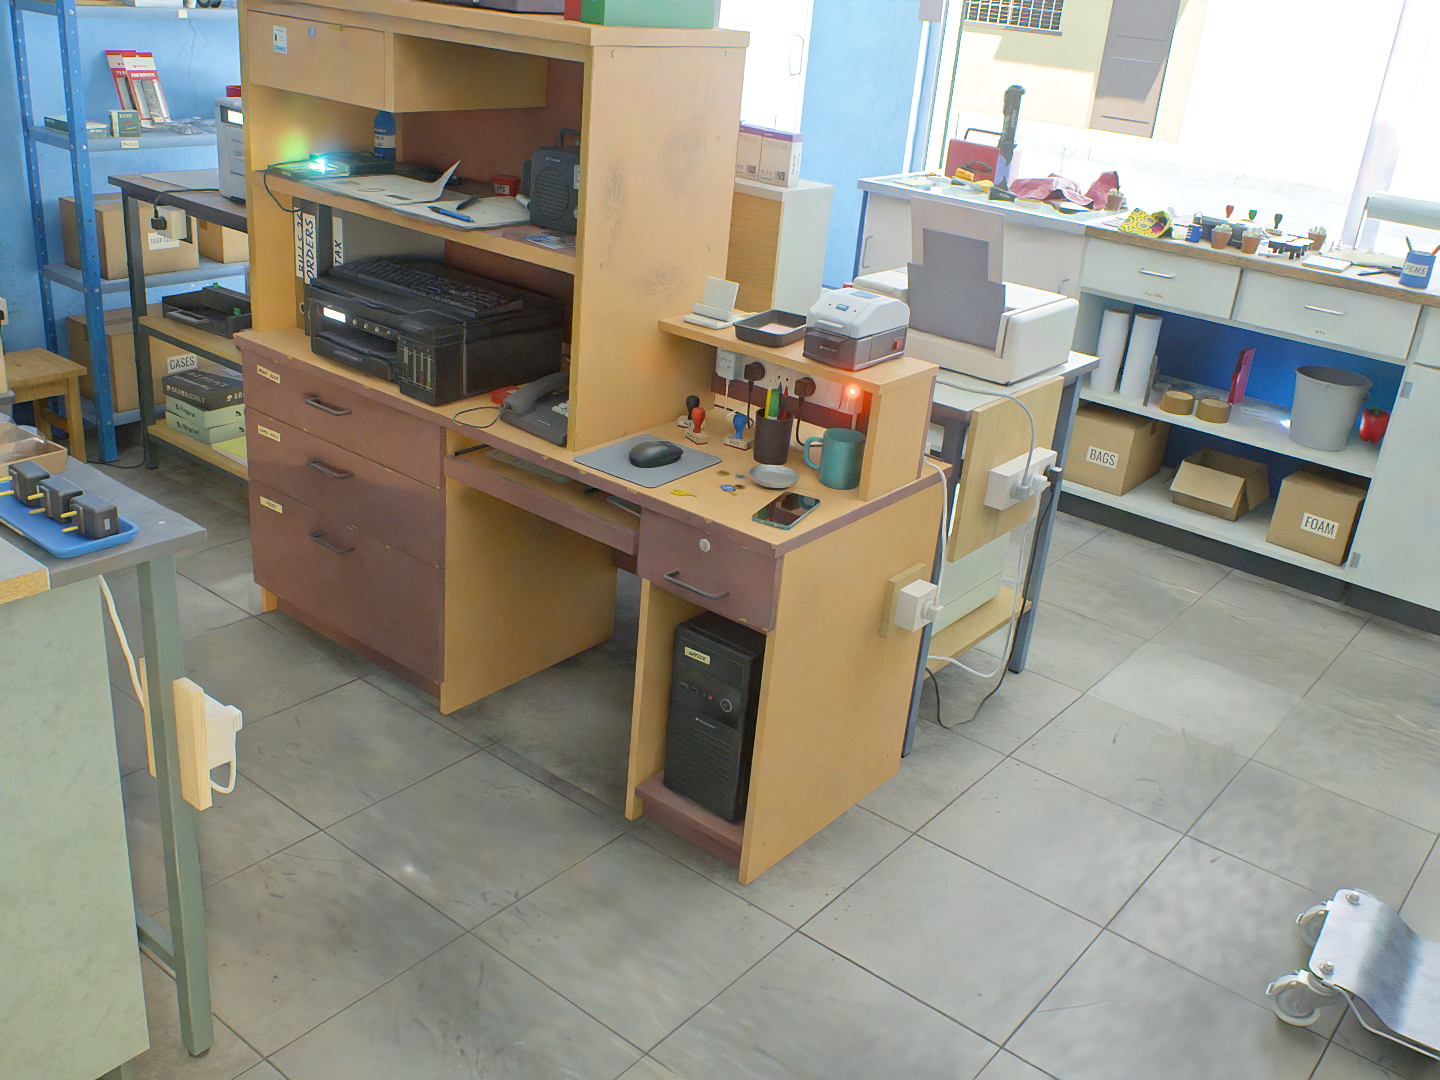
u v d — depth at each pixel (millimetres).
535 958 2252
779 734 2392
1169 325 4405
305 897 2342
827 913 2424
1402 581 3698
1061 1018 2227
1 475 1723
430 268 3013
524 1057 2051
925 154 6109
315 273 2943
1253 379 4282
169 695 1743
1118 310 4162
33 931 1686
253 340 2958
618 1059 2064
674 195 2478
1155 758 3012
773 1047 2114
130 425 4366
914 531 2562
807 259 2849
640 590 3572
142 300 3841
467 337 2650
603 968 2244
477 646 2935
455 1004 2139
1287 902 2567
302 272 3010
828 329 2339
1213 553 4085
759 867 2497
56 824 1664
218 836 2476
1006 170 4207
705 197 2550
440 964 2219
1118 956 2382
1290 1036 2232
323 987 2148
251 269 2970
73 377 3919
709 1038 2119
